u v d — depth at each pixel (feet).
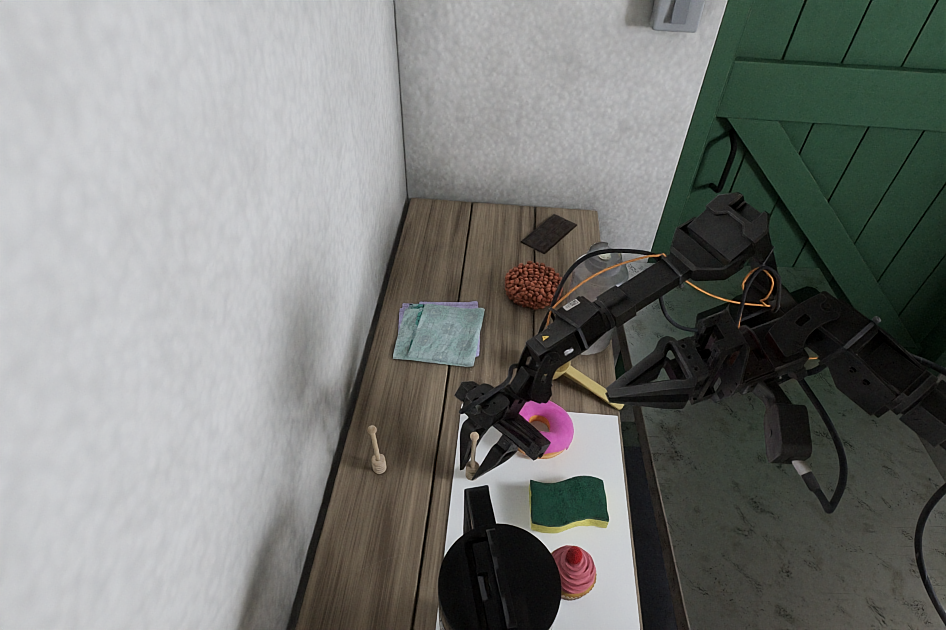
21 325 0.958
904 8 3.628
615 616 2.474
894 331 5.486
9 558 0.969
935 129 4.080
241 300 1.771
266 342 1.988
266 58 1.820
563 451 3.016
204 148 1.490
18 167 0.929
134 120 1.206
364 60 2.997
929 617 2.708
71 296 1.065
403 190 4.410
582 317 2.682
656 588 4.408
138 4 1.191
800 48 3.836
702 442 3.320
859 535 2.970
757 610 2.705
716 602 2.723
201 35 1.437
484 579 1.801
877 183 4.490
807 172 4.390
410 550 2.643
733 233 2.727
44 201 0.986
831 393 3.592
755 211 2.766
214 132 1.535
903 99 3.949
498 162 4.302
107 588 1.231
